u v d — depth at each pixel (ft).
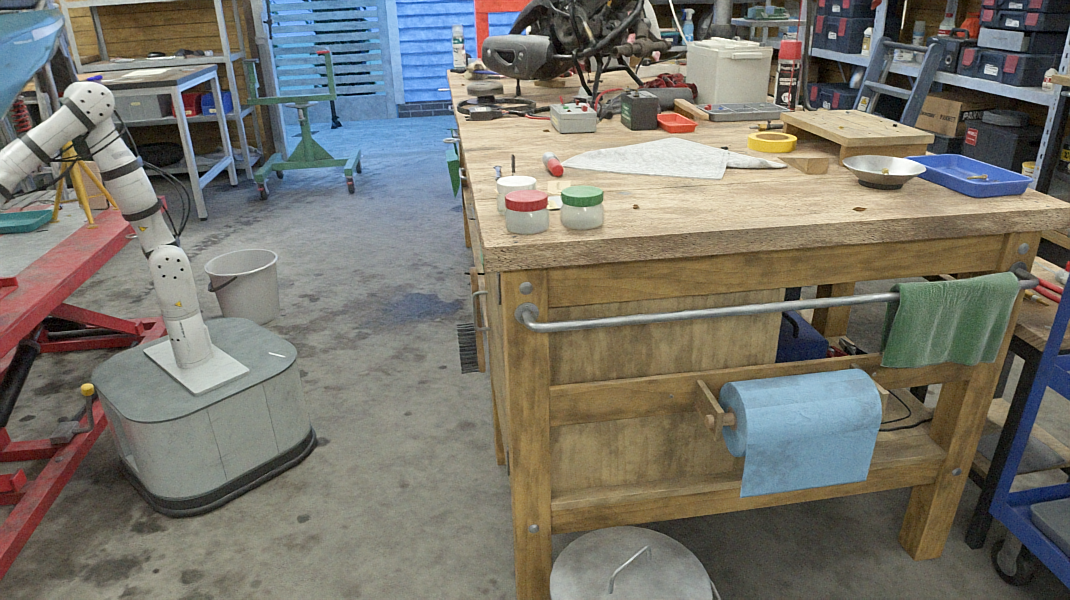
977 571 4.857
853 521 5.386
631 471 4.351
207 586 4.951
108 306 9.512
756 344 4.073
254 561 5.174
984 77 9.853
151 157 15.183
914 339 3.754
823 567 4.973
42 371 7.879
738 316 3.972
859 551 5.097
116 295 9.856
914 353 3.786
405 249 11.231
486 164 4.862
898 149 4.585
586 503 4.279
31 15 6.516
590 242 3.418
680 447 4.324
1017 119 9.987
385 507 5.704
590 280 3.659
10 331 5.309
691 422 4.252
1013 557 4.622
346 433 6.666
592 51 6.718
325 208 13.432
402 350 8.152
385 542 5.340
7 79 6.026
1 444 6.238
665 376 3.958
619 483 4.380
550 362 3.928
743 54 6.334
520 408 3.894
